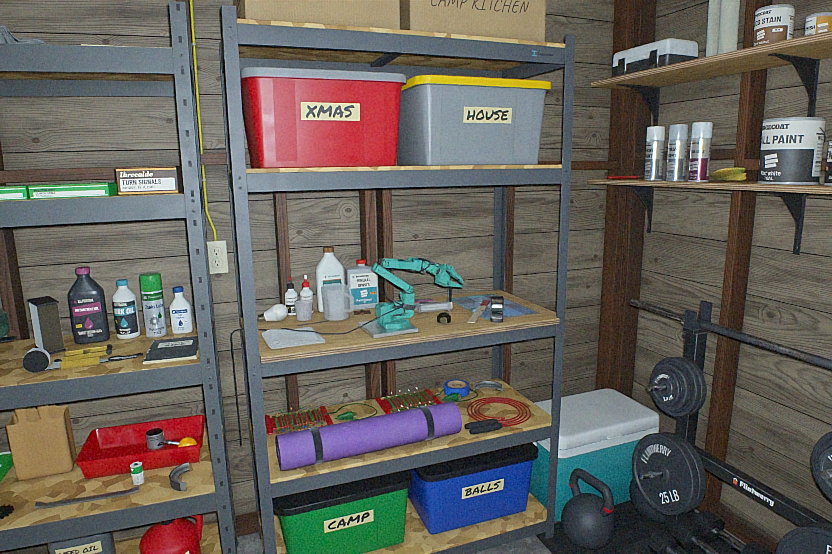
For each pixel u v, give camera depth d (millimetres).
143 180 1374
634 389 2601
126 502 1473
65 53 1209
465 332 1705
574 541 1936
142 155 1791
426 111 1618
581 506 1942
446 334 1682
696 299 2210
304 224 2029
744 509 2054
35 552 1889
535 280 2443
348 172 1504
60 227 1741
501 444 1866
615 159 2419
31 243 1719
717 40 1780
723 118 2014
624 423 2160
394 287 2205
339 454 1660
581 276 2532
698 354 1771
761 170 1587
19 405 1306
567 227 1795
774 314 1886
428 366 2328
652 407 2495
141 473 1562
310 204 2023
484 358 2426
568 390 2631
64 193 1308
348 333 1697
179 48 1291
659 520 2023
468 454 1824
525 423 1924
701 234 2160
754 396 1985
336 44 1429
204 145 1855
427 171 1587
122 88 1638
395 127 1593
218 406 1484
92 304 1602
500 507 1998
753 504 2015
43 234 1727
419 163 1721
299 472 1629
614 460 2169
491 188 2280
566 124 1722
